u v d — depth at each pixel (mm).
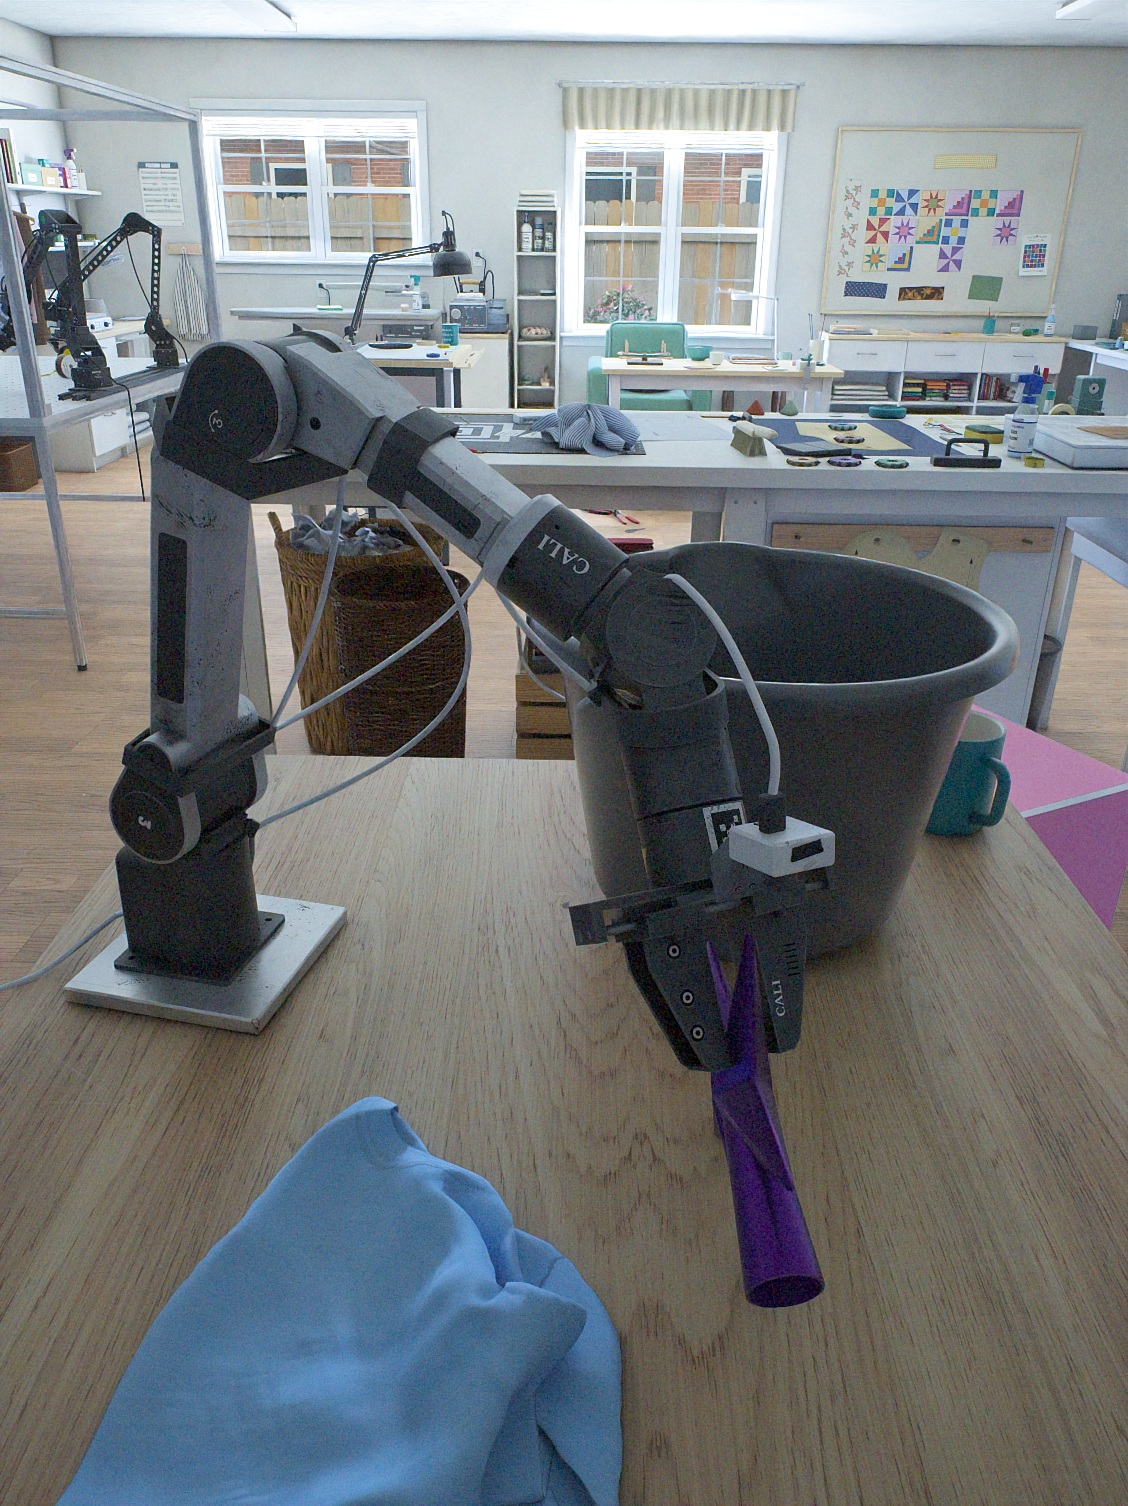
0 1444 501
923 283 8125
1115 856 1387
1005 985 818
